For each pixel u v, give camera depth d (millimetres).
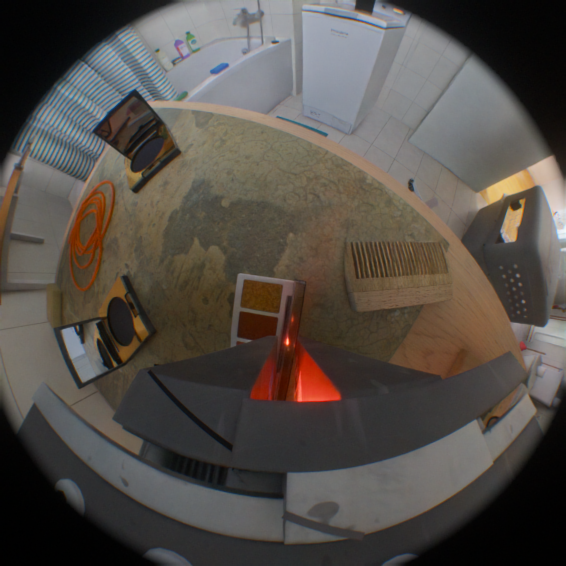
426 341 124
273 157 129
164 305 140
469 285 118
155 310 141
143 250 141
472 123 356
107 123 80
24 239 147
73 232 153
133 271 143
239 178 132
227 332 136
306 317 130
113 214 146
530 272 271
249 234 132
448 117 454
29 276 144
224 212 134
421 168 881
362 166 125
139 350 141
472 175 705
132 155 129
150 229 140
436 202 703
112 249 146
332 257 128
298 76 744
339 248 127
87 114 188
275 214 130
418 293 110
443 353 122
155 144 130
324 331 130
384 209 123
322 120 888
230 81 505
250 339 128
